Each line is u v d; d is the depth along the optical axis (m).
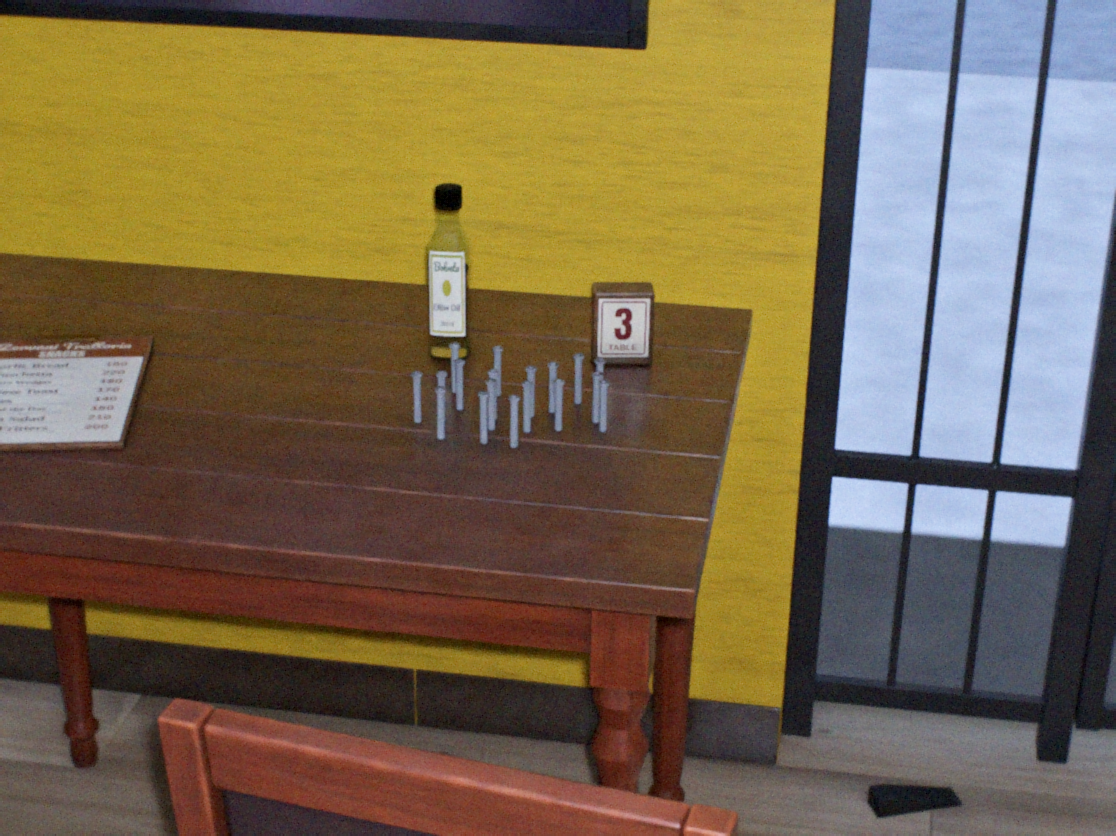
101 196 2.607
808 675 2.825
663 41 2.385
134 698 2.943
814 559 2.741
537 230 2.520
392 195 2.534
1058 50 6.701
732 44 2.371
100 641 2.919
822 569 2.746
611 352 2.223
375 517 1.893
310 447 2.031
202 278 2.465
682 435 2.068
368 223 2.557
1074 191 5.250
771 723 2.775
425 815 1.342
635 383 2.188
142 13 2.460
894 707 2.841
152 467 1.985
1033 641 3.126
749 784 2.765
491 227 2.529
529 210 2.510
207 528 1.868
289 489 1.944
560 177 2.483
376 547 1.839
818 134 2.401
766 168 2.431
